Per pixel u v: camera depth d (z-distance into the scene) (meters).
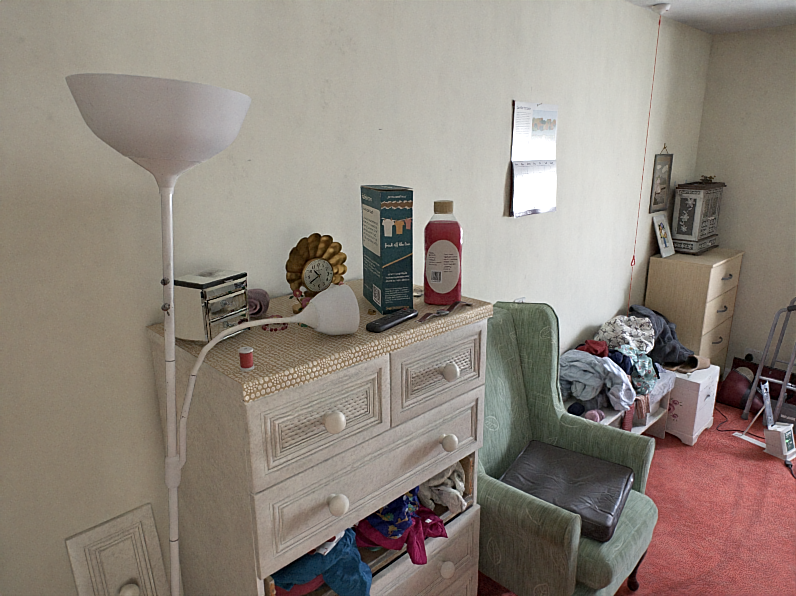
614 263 3.227
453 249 1.476
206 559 1.378
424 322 1.378
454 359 1.484
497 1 2.087
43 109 1.152
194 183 1.404
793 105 3.394
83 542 1.352
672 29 3.197
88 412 1.325
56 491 1.307
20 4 1.094
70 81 0.888
